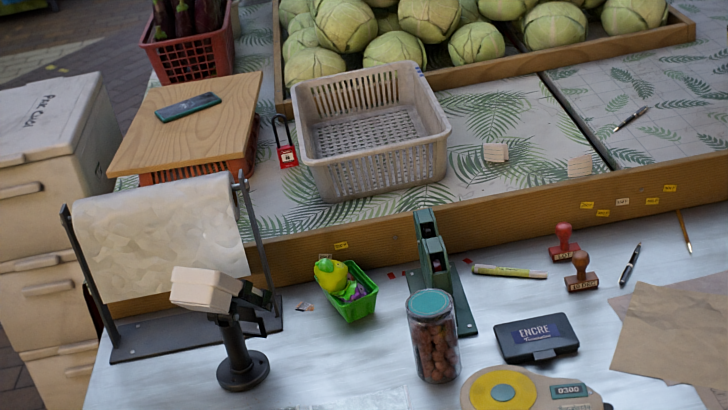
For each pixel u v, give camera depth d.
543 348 1.257
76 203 1.322
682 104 1.845
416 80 1.976
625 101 1.903
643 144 1.724
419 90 1.951
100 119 2.464
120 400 1.342
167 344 1.437
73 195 2.208
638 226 1.515
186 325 1.475
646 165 1.499
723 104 1.813
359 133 1.983
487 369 1.202
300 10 2.588
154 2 2.359
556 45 2.125
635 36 2.102
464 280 1.463
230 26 2.553
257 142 2.034
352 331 1.394
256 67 2.489
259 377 1.316
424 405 1.222
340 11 2.147
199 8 2.260
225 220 1.319
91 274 1.394
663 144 1.710
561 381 1.158
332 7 2.169
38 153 2.139
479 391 1.165
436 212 1.489
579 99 1.949
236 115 1.935
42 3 6.822
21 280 2.311
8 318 2.370
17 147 2.163
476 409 1.139
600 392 1.187
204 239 1.332
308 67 2.110
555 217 1.519
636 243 1.473
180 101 2.068
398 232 1.502
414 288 1.454
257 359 1.352
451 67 2.241
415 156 1.685
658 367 1.208
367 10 2.174
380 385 1.273
